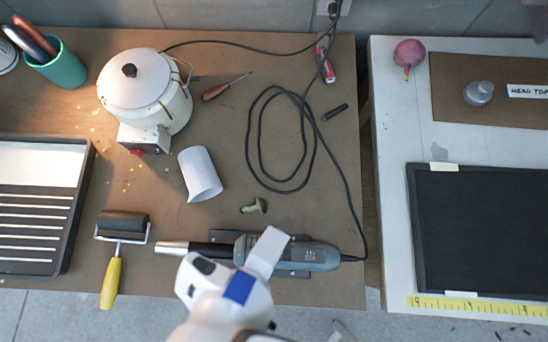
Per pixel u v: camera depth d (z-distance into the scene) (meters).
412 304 0.637
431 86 0.787
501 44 0.825
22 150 0.747
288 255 0.585
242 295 0.359
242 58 0.835
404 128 0.759
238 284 0.370
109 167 0.750
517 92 0.774
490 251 0.650
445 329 1.409
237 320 0.336
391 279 0.653
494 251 0.649
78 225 0.701
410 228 0.685
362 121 1.097
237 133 0.768
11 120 0.798
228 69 0.826
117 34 0.873
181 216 0.708
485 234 0.660
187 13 0.840
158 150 0.712
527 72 0.791
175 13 0.842
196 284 0.386
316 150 0.748
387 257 0.667
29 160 0.738
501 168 0.705
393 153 0.740
